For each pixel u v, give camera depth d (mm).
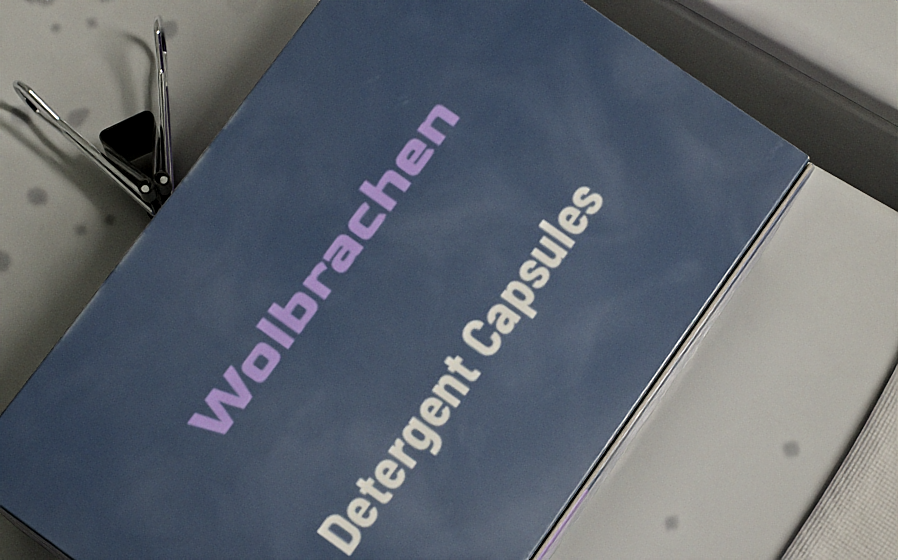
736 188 547
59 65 639
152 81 638
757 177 547
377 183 545
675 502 616
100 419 530
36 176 631
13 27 641
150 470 528
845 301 629
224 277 538
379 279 539
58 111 636
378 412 532
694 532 614
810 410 622
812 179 637
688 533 614
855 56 646
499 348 536
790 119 696
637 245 543
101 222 629
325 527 526
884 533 611
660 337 538
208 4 644
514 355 536
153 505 526
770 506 616
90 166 632
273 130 547
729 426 621
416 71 551
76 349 534
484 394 534
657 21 684
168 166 607
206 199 543
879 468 615
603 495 616
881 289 630
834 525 611
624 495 616
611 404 534
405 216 543
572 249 542
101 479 527
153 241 540
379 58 552
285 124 547
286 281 539
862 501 613
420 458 530
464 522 527
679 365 567
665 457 618
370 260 540
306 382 533
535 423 533
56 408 531
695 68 701
